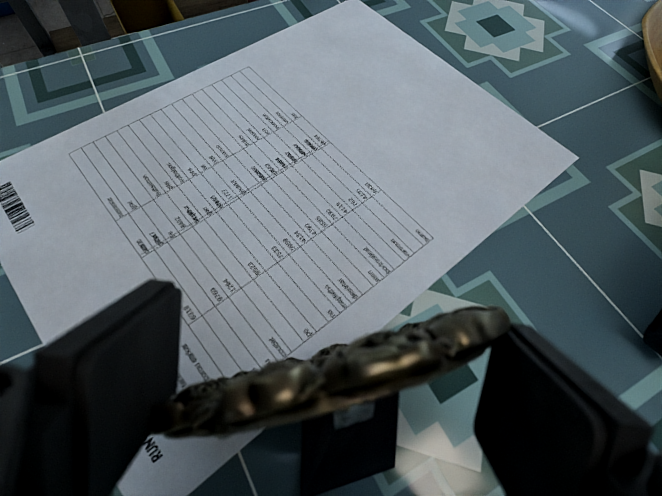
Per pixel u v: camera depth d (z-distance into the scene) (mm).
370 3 313
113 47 276
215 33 288
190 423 83
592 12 321
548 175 239
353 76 272
